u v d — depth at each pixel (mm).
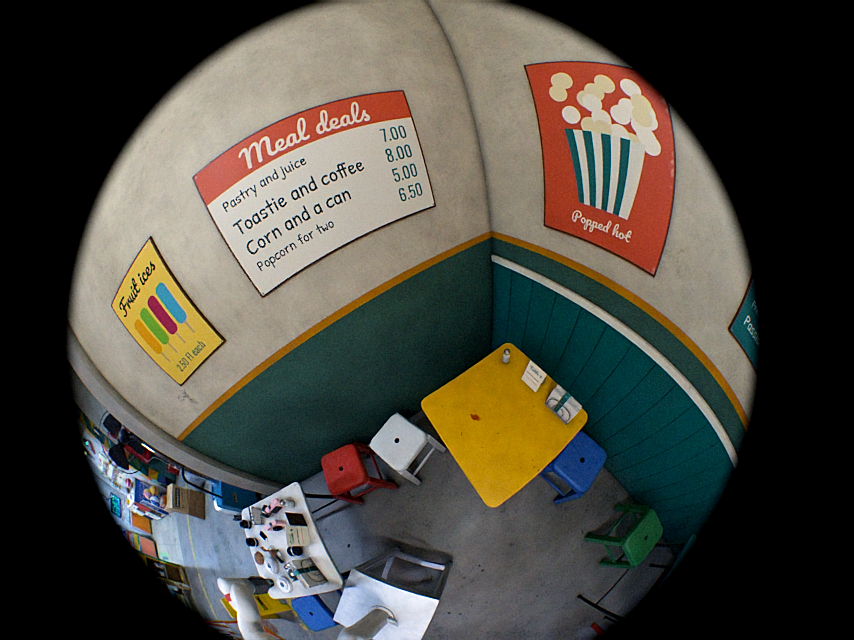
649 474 479
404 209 718
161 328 387
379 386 1249
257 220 472
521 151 539
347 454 1137
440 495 1200
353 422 1323
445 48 251
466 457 746
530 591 496
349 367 1041
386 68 299
